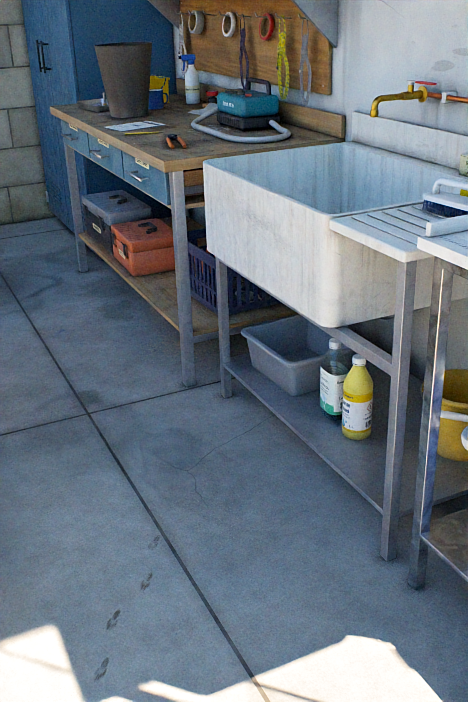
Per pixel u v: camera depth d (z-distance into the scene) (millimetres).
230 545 2119
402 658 1747
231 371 2755
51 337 3430
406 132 2470
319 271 1980
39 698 1682
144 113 3454
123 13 3913
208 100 3599
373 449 2260
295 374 2512
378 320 2869
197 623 1864
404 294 1722
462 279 2146
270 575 2006
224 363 2806
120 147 2956
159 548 2118
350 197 2733
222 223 2477
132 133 3032
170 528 2194
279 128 2938
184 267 2770
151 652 1788
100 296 3866
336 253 1937
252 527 2185
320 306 2015
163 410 2806
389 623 1843
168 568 2044
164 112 3540
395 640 1795
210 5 3550
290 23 2959
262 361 2680
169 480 2407
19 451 2589
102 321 3575
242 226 2345
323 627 1839
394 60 2475
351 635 1813
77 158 4202
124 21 3929
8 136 4930
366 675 1708
